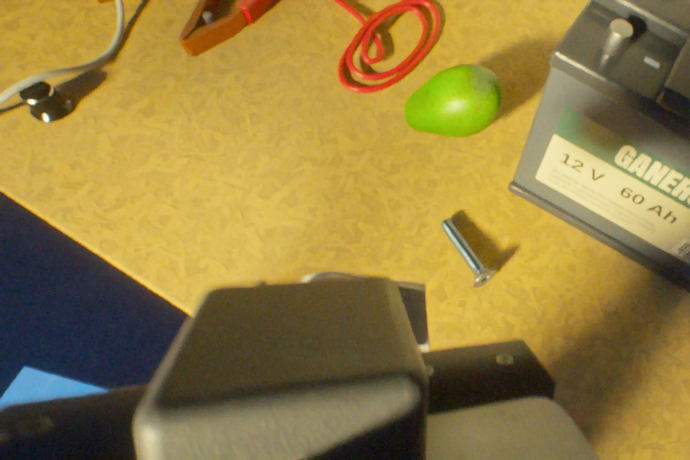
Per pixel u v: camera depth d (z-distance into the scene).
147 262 0.364
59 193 0.372
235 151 0.418
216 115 0.429
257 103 0.444
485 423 0.083
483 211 0.444
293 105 0.451
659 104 0.303
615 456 0.373
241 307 0.072
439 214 0.433
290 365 0.059
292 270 0.384
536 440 0.080
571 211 0.446
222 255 0.378
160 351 1.067
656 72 0.319
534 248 0.438
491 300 0.408
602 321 0.421
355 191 0.425
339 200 0.419
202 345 0.062
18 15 0.432
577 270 0.437
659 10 0.324
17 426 0.074
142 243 0.369
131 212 0.377
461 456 0.075
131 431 0.075
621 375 0.403
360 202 0.422
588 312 0.422
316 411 0.056
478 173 0.461
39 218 1.134
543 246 0.441
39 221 1.131
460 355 0.105
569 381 0.392
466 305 0.401
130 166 0.393
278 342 0.064
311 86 0.464
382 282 0.086
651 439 0.385
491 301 0.407
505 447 0.078
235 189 0.403
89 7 0.451
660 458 0.380
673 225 0.392
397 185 0.437
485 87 0.415
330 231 0.405
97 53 0.432
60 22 0.437
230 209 0.395
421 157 0.455
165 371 0.057
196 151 0.411
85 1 0.453
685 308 0.443
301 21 0.496
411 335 0.071
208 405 0.052
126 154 0.397
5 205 1.131
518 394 0.096
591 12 0.332
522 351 0.109
